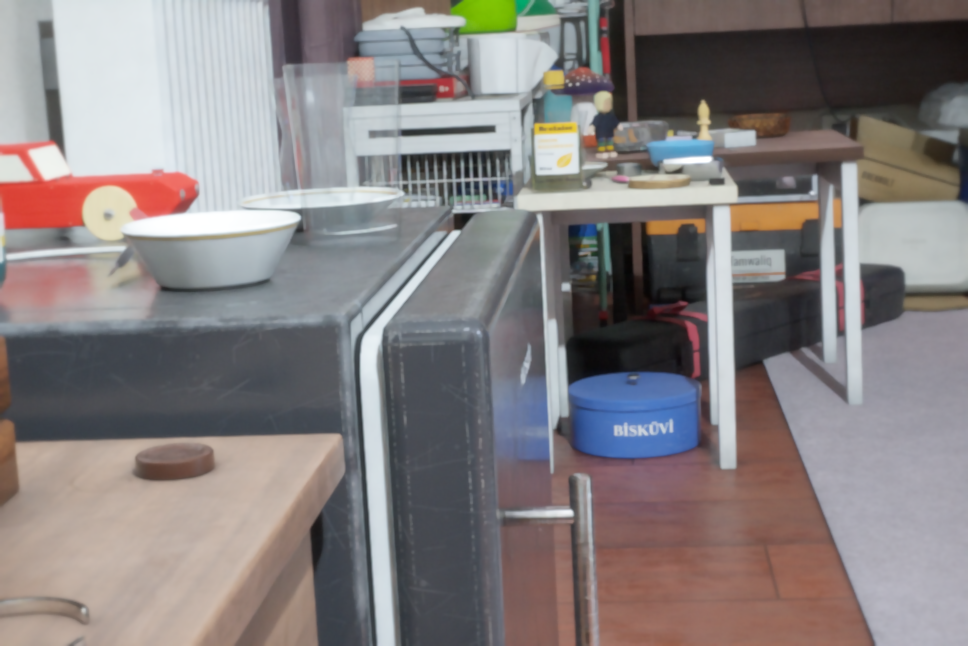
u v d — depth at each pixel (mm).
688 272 3712
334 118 2549
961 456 2318
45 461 722
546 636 1116
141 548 589
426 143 2566
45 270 971
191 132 1652
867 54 4026
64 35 1550
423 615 787
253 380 774
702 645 1684
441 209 1196
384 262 931
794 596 1812
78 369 780
